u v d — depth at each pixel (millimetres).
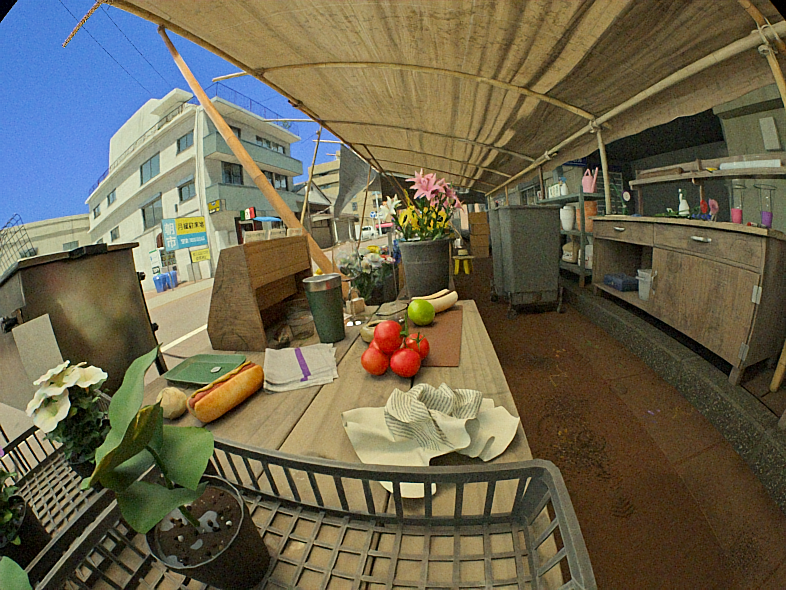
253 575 113
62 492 110
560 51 869
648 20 320
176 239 7853
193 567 77
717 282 578
